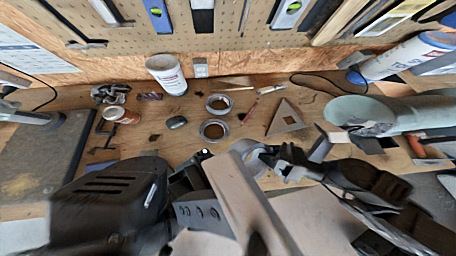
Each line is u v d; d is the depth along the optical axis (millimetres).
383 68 513
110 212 71
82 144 444
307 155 275
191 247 379
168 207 128
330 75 653
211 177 88
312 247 384
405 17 353
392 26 382
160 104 548
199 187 155
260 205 74
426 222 177
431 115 320
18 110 371
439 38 410
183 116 492
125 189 81
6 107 327
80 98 555
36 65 451
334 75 654
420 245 168
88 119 479
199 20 306
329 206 434
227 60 524
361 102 348
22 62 432
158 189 107
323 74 656
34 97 553
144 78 596
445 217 1041
